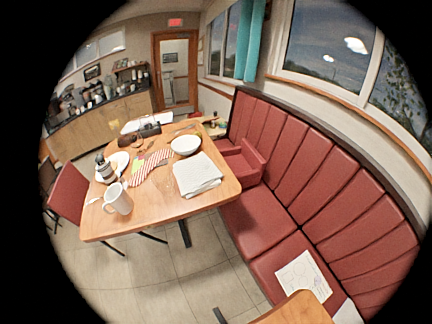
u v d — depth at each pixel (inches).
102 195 13.59
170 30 50.67
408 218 5.66
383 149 11.07
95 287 12.45
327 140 18.20
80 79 30.50
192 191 16.23
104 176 11.57
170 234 37.05
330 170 18.59
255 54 23.25
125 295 16.84
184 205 15.66
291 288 16.09
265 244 23.20
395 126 9.16
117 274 20.84
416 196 5.65
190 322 17.33
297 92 23.41
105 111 51.67
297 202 26.50
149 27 40.35
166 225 39.10
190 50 73.19
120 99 54.33
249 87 36.43
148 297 19.69
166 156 21.84
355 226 14.50
